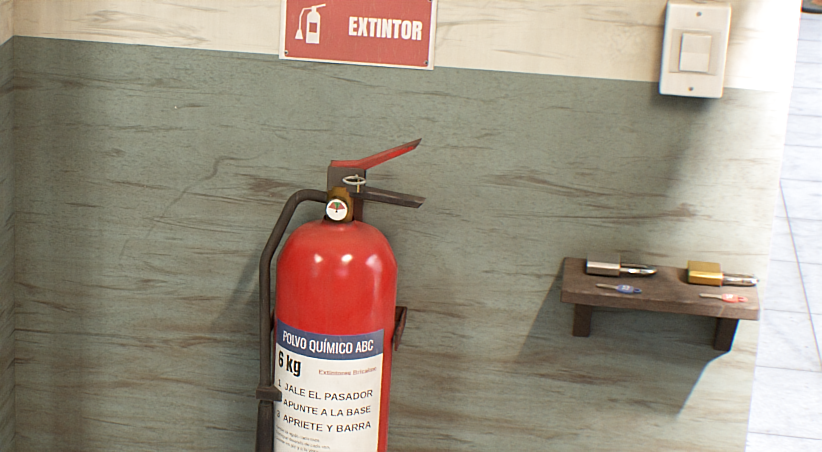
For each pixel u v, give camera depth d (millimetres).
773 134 2493
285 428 2593
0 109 2642
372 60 2573
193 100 2645
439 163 2598
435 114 2580
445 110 2575
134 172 2695
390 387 2709
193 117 2653
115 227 2726
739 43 2468
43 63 2676
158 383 2783
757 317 2436
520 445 2694
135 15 2627
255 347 2735
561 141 2554
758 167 2510
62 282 2768
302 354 2544
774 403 4559
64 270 2762
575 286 2490
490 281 2632
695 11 2434
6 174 2696
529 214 2593
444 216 2619
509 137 2568
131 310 2758
